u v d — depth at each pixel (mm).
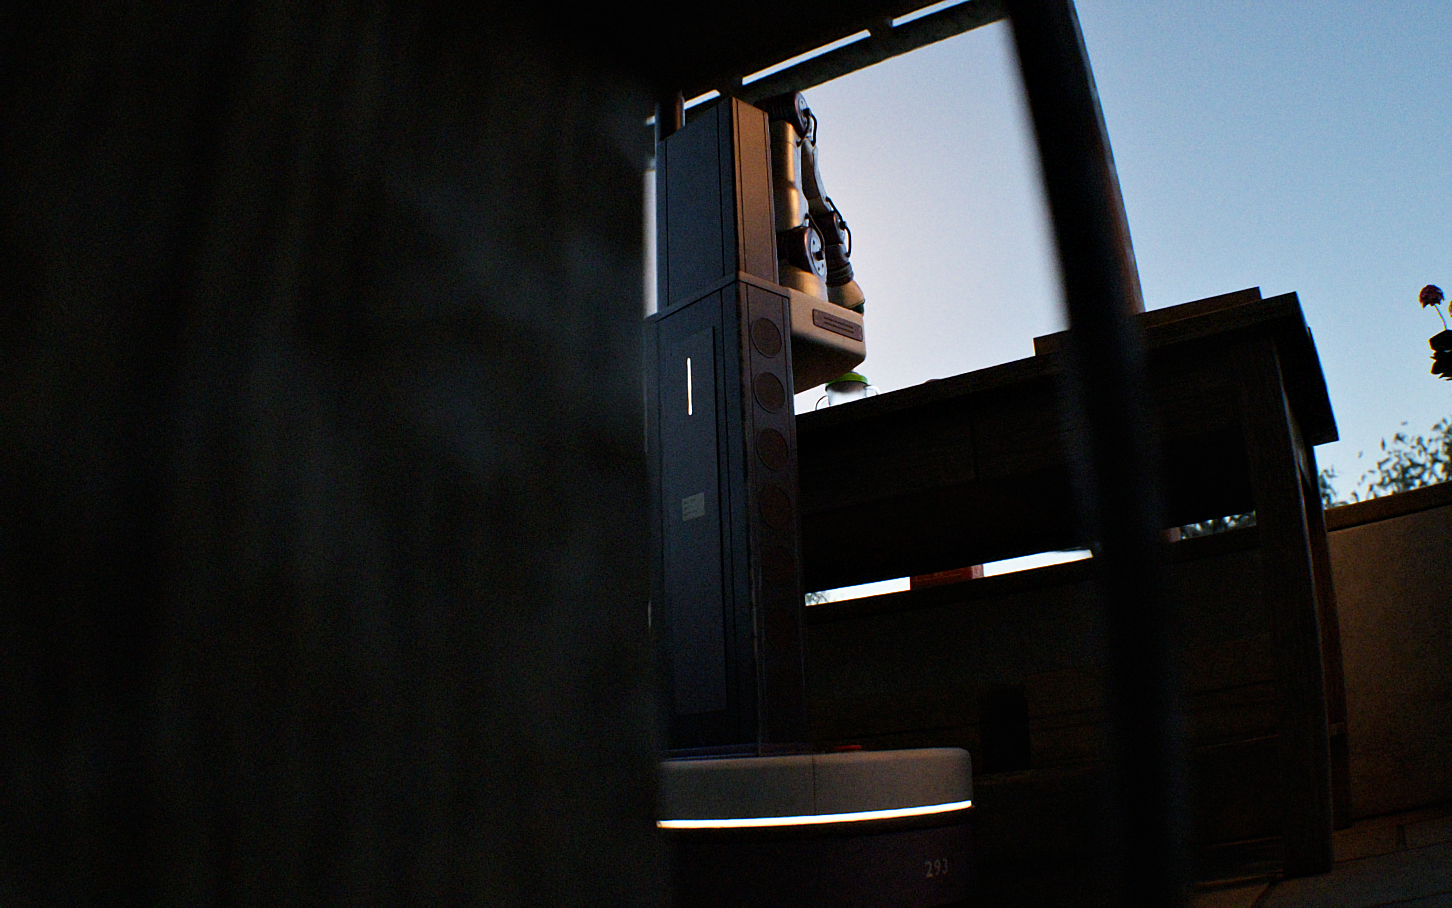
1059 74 253
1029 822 2160
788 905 1240
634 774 265
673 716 1506
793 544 1511
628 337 301
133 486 170
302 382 207
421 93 250
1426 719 1742
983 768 1701
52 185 163
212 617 179
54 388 160
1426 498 1844
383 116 238
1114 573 219
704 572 1508
